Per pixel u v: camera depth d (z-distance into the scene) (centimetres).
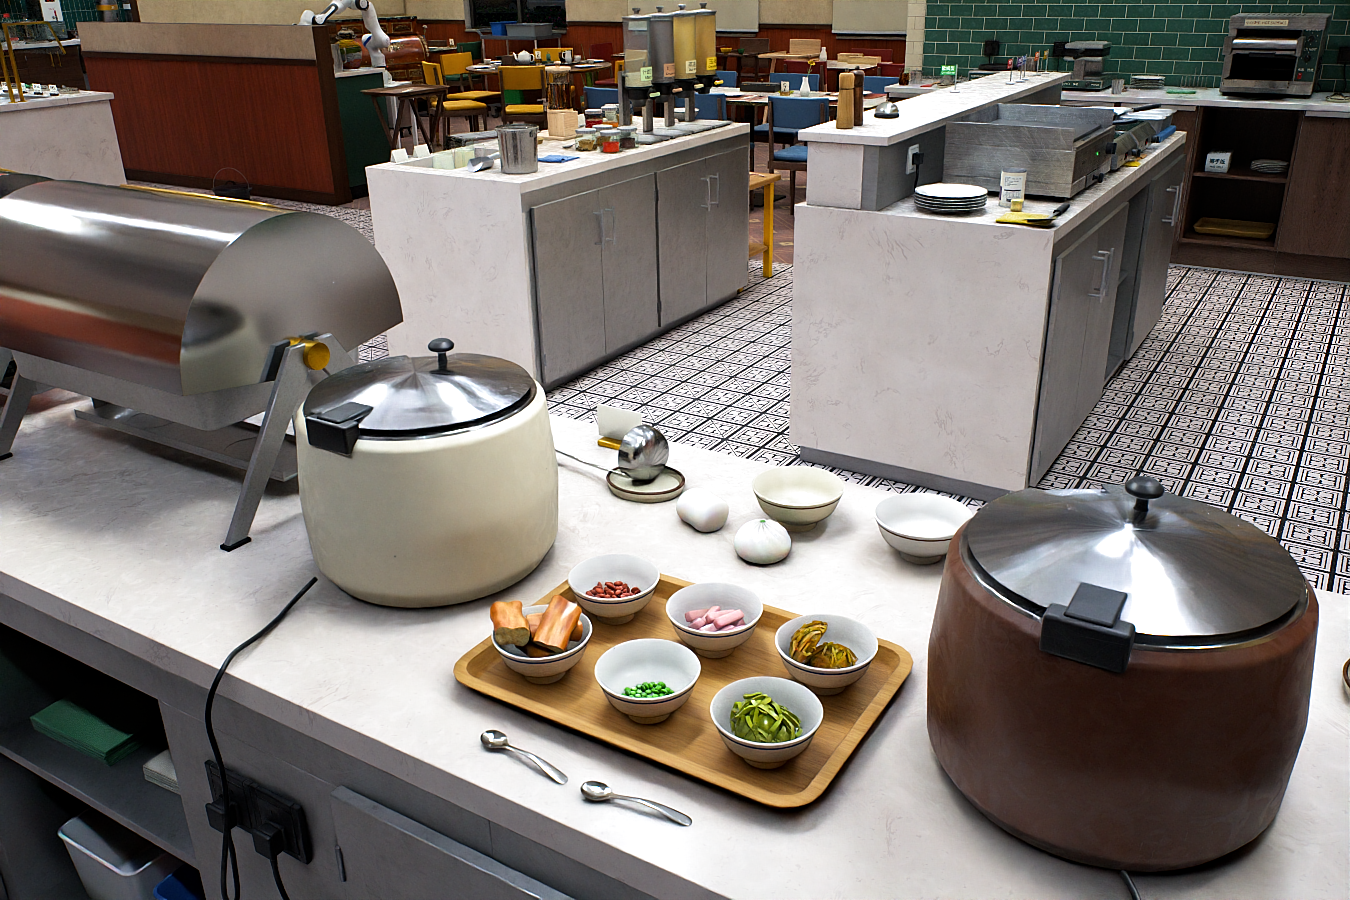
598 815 109.3
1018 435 346.3
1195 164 609.1
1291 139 622.9
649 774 114.7
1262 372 469.2
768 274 621.6
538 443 145.3
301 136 826.7
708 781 110.1
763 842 105.6
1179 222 615.9
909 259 345.1
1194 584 95.8
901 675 125.5
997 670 98.6
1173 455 393.5
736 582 149.8
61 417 209.8
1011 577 99.5
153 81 894.1
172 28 860.3
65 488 180.8
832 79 1116.6
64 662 198.2
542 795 112.1
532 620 128.9
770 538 152.6
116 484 181.9
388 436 134.8
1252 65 603.9
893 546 151.8
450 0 1330.6
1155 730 92.3
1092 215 358.6
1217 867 101.7
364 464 134.8
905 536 148.5
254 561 157.4
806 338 373.9
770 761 111.3
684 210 514.5
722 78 876.7
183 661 137.4
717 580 150.3
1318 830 105.7
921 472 372.0
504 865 115.4
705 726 121.1
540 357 447.0
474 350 457.8
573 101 1158.7
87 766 182.0
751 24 1138.3
